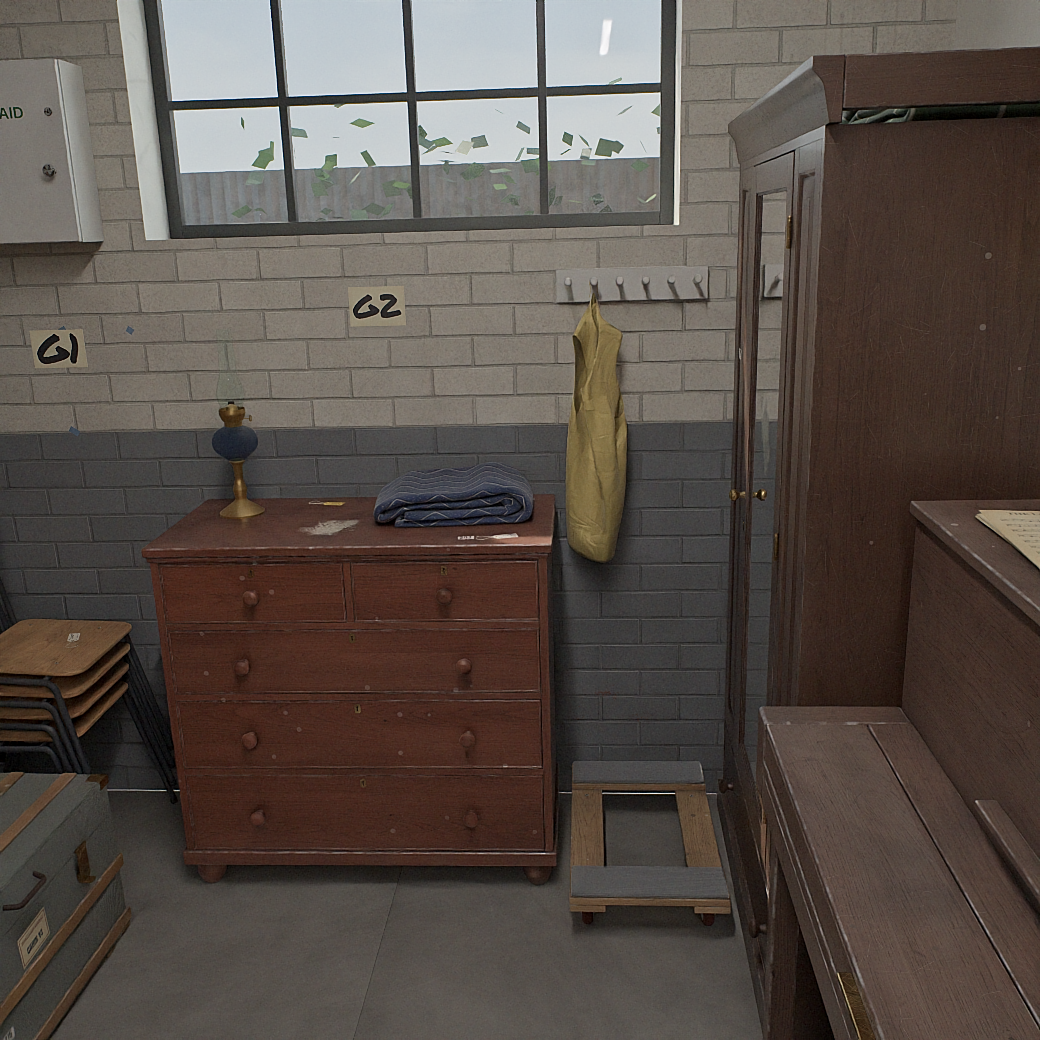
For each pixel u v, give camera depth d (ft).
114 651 10.074
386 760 9.019
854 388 5.837
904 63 5.280
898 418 5.863
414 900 9.212
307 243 9.521
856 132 5.476
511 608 8.579
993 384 5.772
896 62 5.281
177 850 10.068
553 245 9.395
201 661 8.850
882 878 4.424
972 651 4.871
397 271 9.541
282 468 10.119
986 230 5.557
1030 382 5.754
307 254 9.548
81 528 10.416
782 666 6.925
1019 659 4.341
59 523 10.415
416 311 9.629
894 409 5.851
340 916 9.025
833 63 5.305
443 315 9.624
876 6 8.710
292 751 9.041
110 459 10.200
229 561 8.568
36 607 10.682
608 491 9.405
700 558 10.112
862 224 5.598
